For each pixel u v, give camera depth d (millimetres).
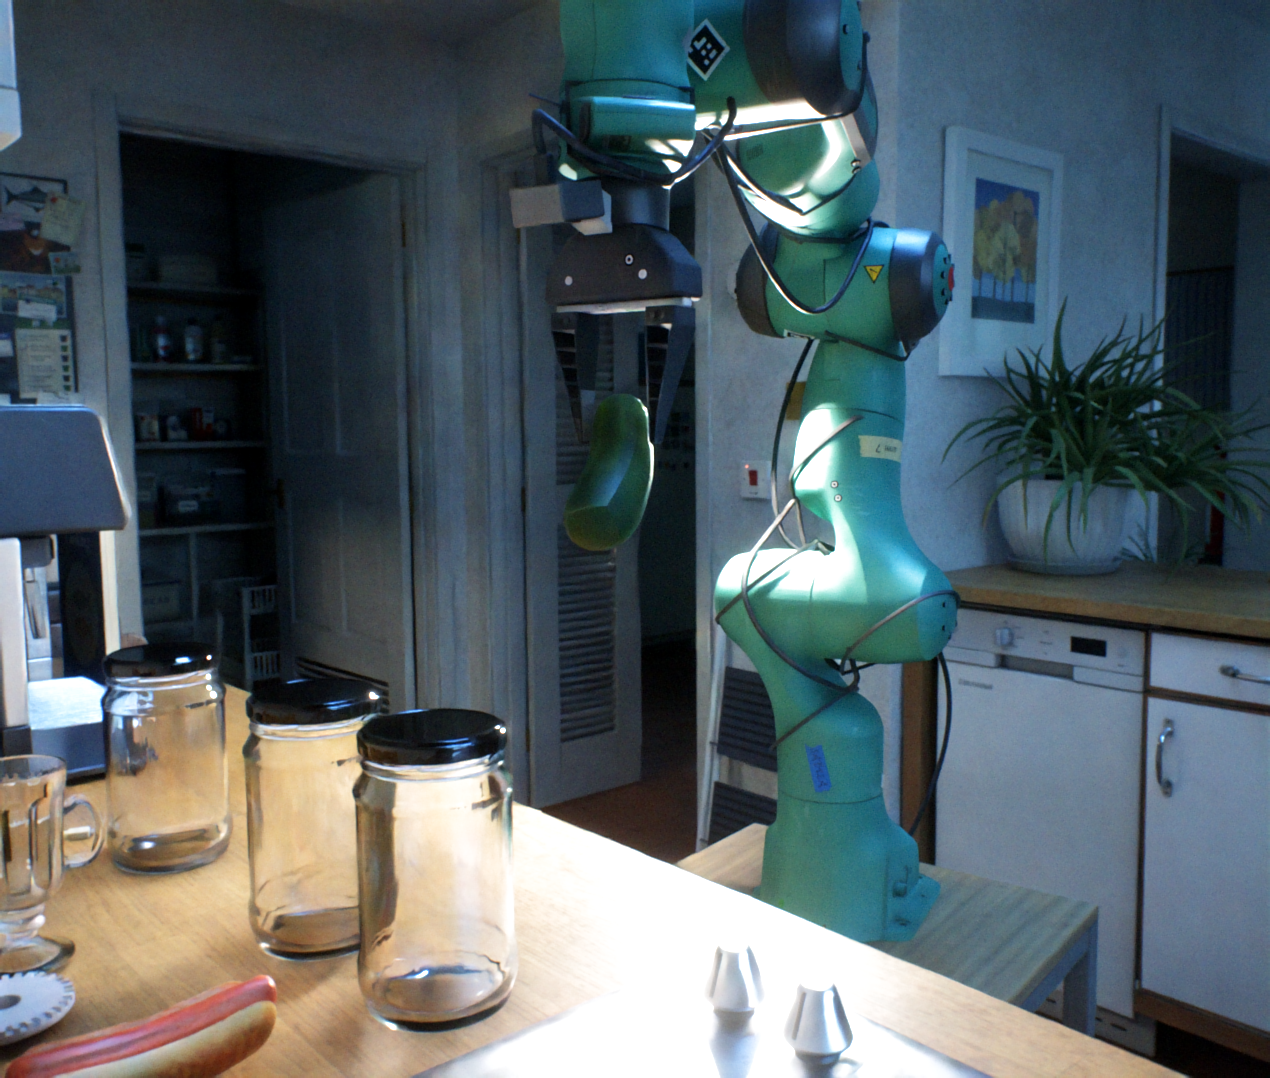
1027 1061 607
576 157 734
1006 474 2741
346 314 3853
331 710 709
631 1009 654
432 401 3592
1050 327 2770
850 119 862
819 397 1206
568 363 806
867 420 1183
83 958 735
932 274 1104
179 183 4728
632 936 759
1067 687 2244
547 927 774
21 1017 632
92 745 1170
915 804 2505
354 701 722
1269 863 1970
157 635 4789
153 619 4429
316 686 762
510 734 3695
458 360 3651
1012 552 2781
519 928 773
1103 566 2508
